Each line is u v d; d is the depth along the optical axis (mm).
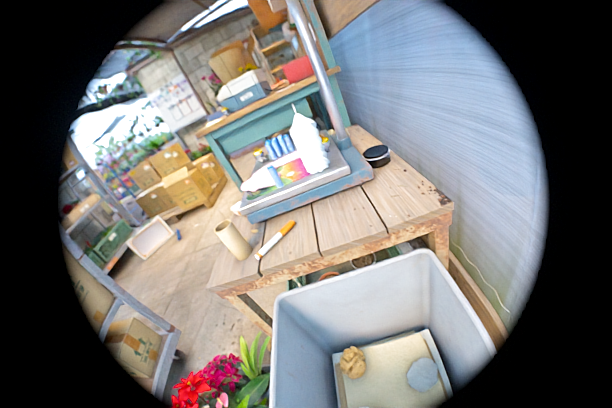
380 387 470
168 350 897
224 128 1091
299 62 1109
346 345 626
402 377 468
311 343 552
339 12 699
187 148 4500
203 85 3906
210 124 1174
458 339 375
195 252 1930
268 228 610
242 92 1086
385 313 547
